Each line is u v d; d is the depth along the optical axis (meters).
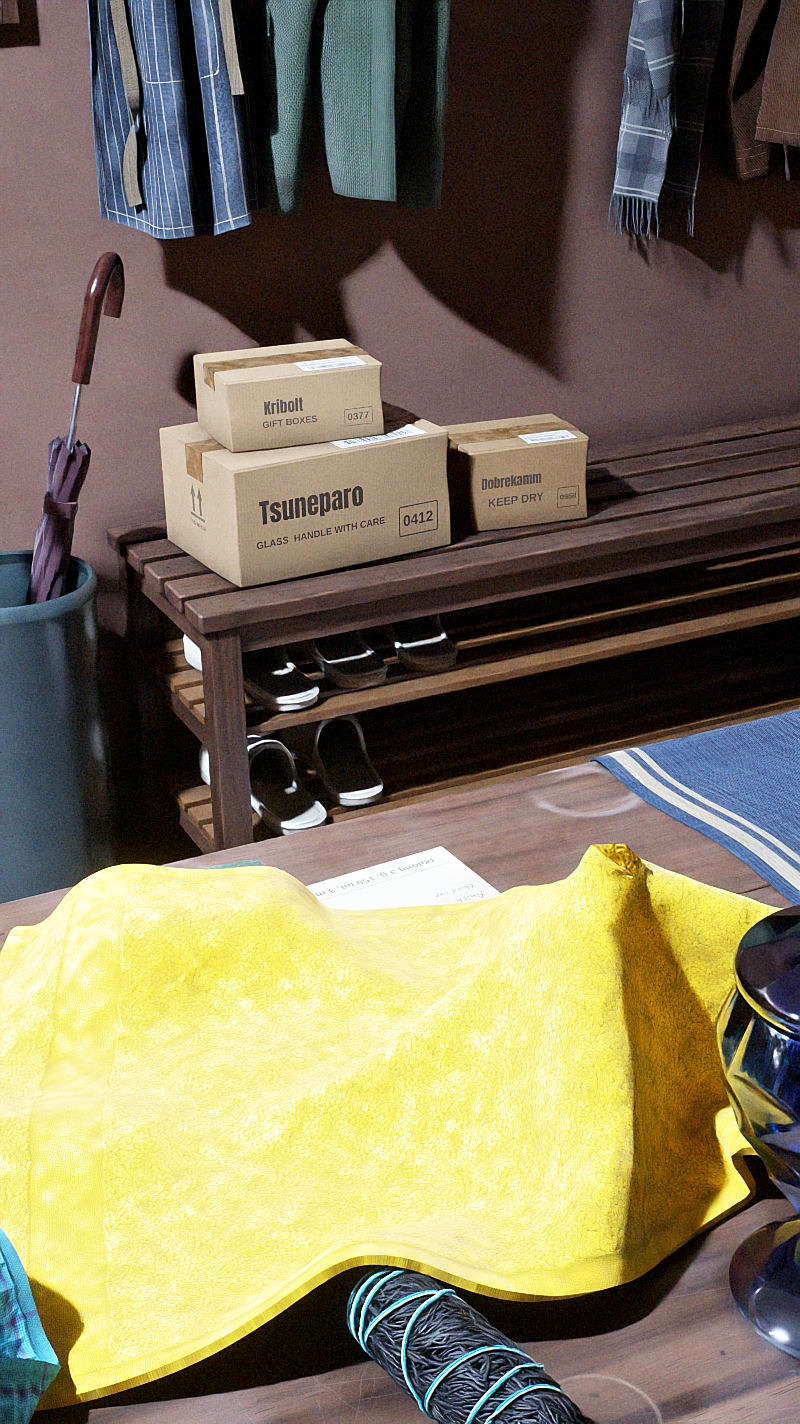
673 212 2.751
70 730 2.334
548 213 2.665
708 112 2.717
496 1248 0.758
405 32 2.345
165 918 0.963
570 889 0.838
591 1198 0.759
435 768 2.621
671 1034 0.848
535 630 2.611
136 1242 0.791
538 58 2.575
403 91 2.374
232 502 2.270
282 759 2.557
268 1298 0.729
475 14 2.514
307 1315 0.756
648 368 2.829
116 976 0.940
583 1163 0.773
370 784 2.533
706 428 2.896
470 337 2.682
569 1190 0.770
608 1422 0.702
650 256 2.761
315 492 2.317
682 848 1.095
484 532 2.487
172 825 2.700
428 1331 0.698
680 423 2.889
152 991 0.940
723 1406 0.708
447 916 1.022
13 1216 0.806
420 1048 0.850
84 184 2.373
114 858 2.468
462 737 2.698
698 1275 0.771
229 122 2.314
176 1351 0.720
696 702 2.788
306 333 2.572
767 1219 0.801
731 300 2.849
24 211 2.353
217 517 2.320
